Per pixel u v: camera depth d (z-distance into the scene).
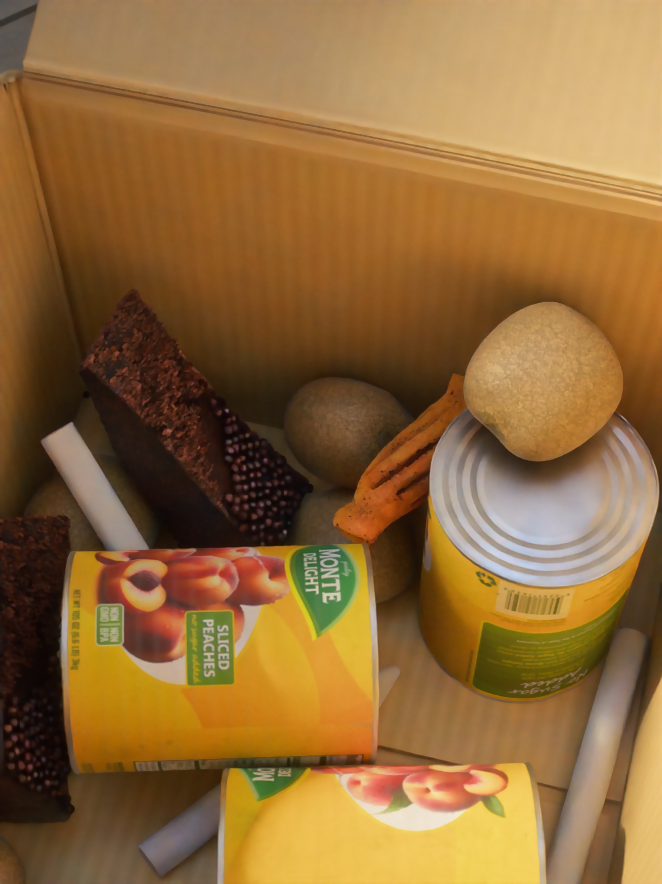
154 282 0.609
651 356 0.572
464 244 0.544
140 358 0.585
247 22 0.520
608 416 0.543
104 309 0.633
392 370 0.620
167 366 0.594
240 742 0.544
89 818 0.597
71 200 0.578
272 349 0.628
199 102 0.522
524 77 0.510
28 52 0.527
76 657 0.533
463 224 0.536
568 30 0.509
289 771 0.545
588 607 0.554
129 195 0.567
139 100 0.525
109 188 0.566
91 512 0.601
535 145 0.507
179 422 0.591
